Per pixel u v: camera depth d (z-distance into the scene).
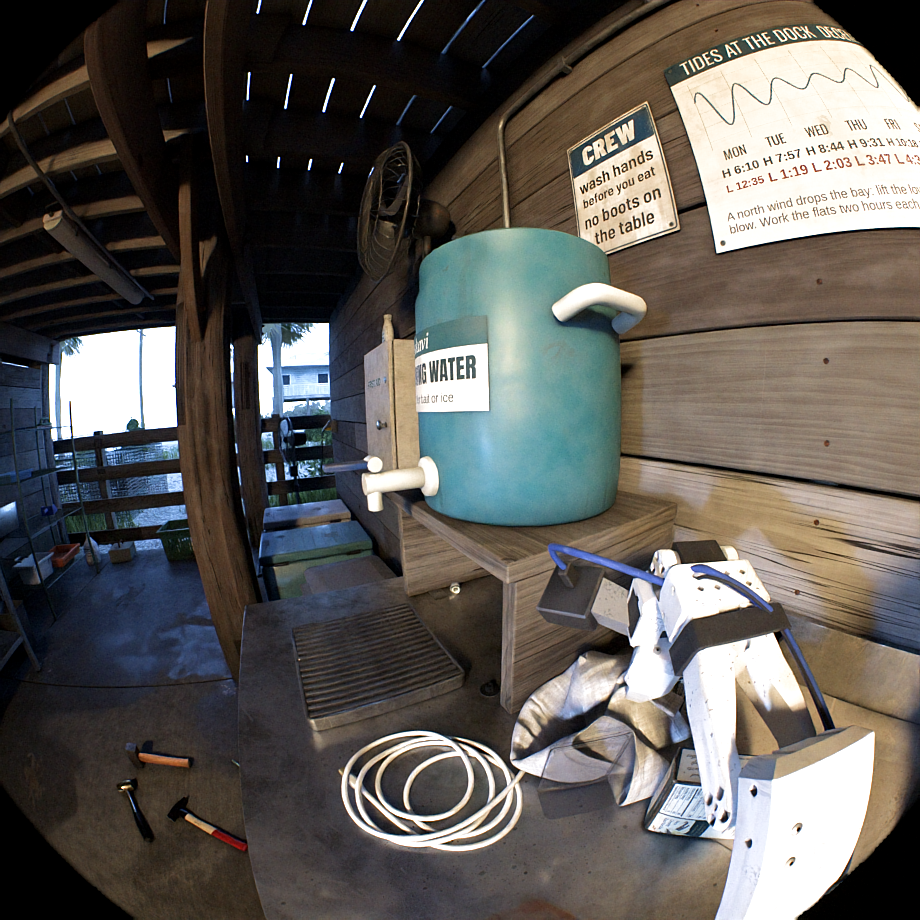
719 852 0.114
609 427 0.391
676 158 0.356
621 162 0.434
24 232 0.527
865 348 0.213
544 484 0.366
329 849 0.160
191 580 2.213
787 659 0.286
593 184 0.495
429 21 0.522
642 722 0.235
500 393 0.359
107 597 1.706
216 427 1.187
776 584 0.324
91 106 0.327
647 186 0.409
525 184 0.651
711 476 0.409
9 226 0.446
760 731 0.224
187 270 0.881
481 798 0.225
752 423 0.352
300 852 0.151
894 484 0.195
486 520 0.387
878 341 0.197
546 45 0.475
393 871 0.148
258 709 0.312
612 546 0.373
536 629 0.328
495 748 0.285
